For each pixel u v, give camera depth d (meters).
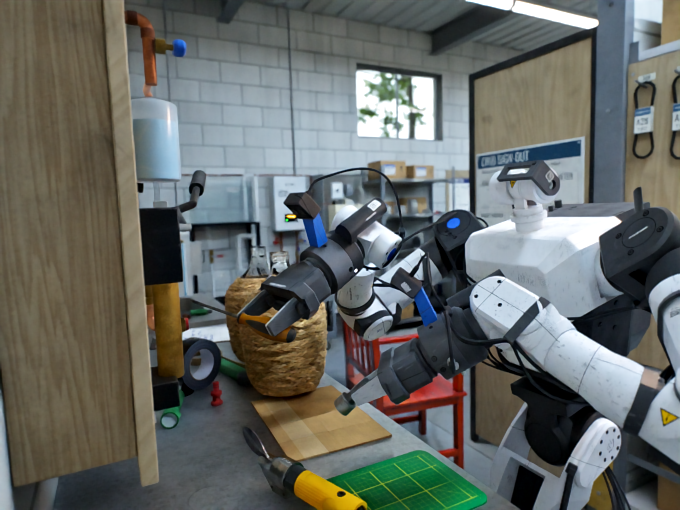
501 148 2.319
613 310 0.723
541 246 0.775
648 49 1.691
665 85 1.634
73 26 0.463
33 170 0.456
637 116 1.708
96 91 0.476
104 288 0.492
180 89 4.257
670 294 0.581
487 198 2.413
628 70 1.743
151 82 0.592
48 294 0.469
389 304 1.020
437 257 1.025
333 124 4.992
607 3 1.777
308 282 0.702
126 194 0.468
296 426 0.960
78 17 0.464
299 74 4.773
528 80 2.146
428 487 0.739
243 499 0.729
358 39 5.055
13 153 0.448
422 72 5.502
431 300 5.297
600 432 0.864
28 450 0.471
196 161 4.368
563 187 2.012
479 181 2.454
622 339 0.839
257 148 4.627
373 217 0.774
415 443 0.884
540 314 0.585
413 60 5.401
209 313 2.072
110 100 0.467
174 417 0.980
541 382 0.903
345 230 0.747
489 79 2.356
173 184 4.289
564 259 0.740
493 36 5.642
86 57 0.470
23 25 0.444
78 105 0.469
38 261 0.463
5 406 0.460
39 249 0.463
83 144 0.474
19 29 0.443
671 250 0.635
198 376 1.211
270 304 0.744
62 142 0.465
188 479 0.789
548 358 0.582
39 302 0.466
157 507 0.716
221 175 4.428
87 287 0.485
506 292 0.628
